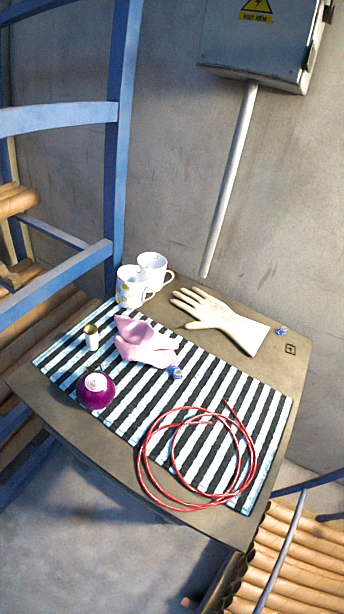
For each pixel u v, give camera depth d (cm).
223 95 46.3
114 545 79.1
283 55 27.8
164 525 87.8
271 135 46.7
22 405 63.7
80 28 48.2
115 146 48.8
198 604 57.3
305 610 43.8
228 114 48.5
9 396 93.0
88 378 43.7
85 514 86.6
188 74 46.6
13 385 46.1
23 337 72.9
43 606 54.9
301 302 65.8
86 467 101.1
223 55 32.1
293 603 46.5
